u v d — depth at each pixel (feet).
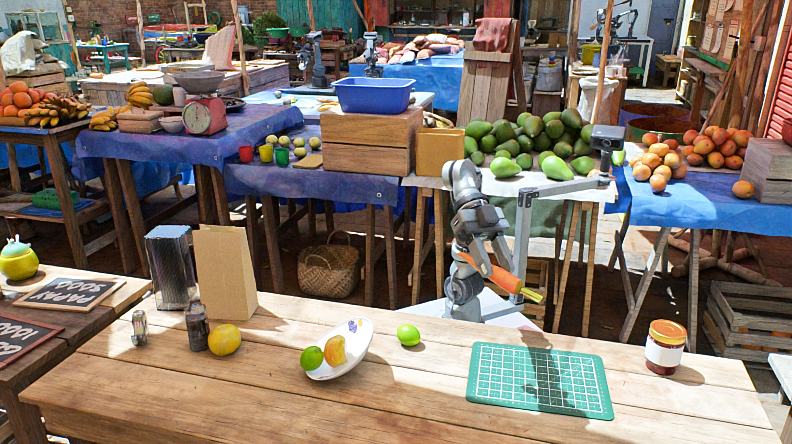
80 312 4.823
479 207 3.364
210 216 9.809
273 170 8.752
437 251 8.673
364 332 4.180
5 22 34.977
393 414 3.678
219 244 4.536
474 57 13.165
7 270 5.242
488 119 13.283
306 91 14.490
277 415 3.678
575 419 3.618
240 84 18.777
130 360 4.249
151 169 12.176
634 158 8.409
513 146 9.019
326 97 14.204
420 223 8.569
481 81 13.232
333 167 8.558
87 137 9.484
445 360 4.206
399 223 11.143
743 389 3.888
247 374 4.074
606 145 5.124
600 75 15.200
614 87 16.911
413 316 4.783
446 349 4.335
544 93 21.987
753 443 3.415
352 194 8.469
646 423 3.580
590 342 4.408
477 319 5.159
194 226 11.053
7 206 10.468
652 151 8.033
